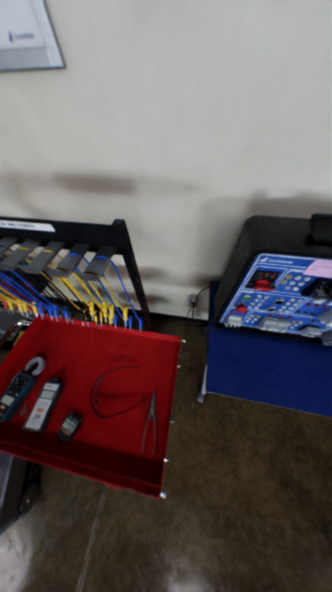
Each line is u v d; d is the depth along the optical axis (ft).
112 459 1.593
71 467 1.502
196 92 1.374
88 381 2.008
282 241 1.245
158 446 1.639
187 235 2.565
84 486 3.218
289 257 1.283
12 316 5.514
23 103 1.628
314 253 1.152
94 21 1.189
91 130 1.707
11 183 2.371
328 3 0.998
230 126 1.502
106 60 1.322
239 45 1.164
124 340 2.306
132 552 2.757
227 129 1.522
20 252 0.981
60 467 1.464
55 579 2.629
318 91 1.263
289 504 3.011
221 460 3.377
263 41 1.136
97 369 2.088
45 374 2.070
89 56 1.320
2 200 2.649
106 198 2.299
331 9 1.010
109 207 2.406
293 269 1.374
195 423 3.745
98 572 2.655
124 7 1.125
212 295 2.918
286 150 1.567
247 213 2.120
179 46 1.210
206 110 1.447
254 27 1.101
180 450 3.485
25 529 2.930
